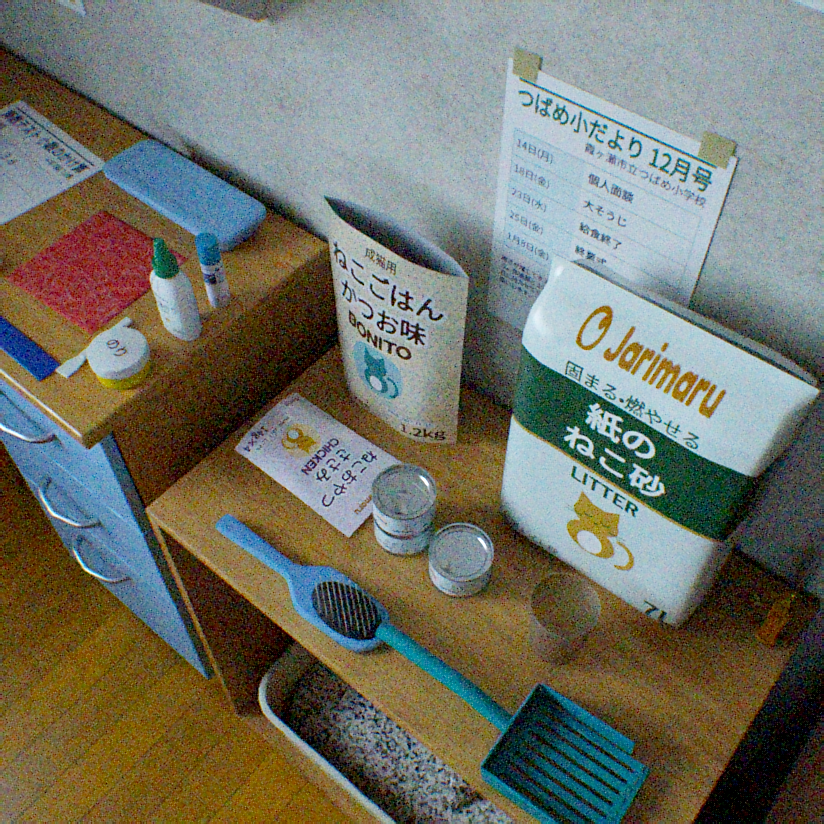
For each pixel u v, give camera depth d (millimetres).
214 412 1099
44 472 1274
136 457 1023
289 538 976
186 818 1391
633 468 773
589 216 816
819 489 844
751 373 687
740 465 693
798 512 881
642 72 692
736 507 731
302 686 1440
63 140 1224
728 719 862
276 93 1005
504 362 1041
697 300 797
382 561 960
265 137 1072
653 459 748
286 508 999
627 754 842
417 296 884
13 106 1269
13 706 1493
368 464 1022
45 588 1621
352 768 1365
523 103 784
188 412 1057
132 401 964
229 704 1498
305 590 926
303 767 1422
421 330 914
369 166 979
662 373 706
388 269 884
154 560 1165
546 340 747
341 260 935
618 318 728
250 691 1455
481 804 1333
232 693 1402
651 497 782
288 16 913
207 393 1068
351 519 985
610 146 753
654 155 730
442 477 1024
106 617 1588
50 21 1231
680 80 676
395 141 926
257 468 1030
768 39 614
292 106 1001
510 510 957
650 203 762
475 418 1075
